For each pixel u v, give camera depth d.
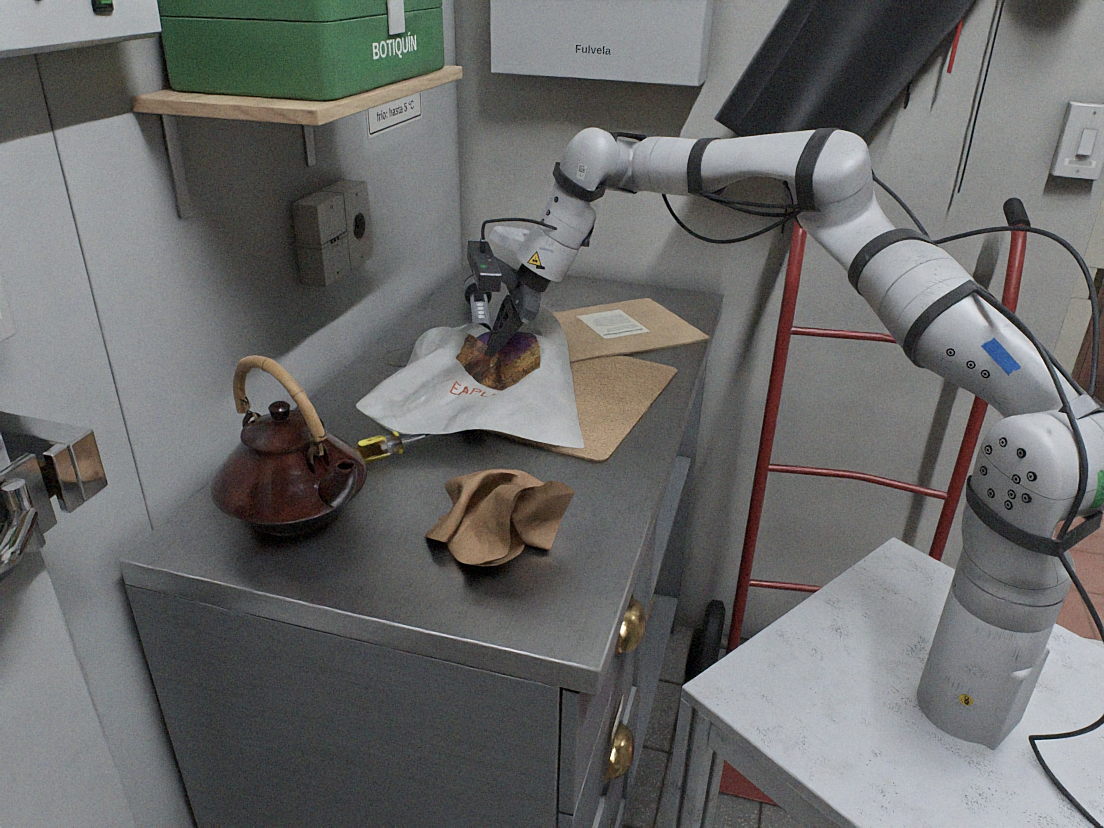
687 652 2.076
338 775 1.005
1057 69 1.392
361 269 1.416
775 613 2.063
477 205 1.783
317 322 1.306
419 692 0.894
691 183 1.032
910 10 1.348
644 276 1.757
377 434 1.185
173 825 1.134
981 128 1.464
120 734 1.006
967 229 1.546
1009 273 1.372
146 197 0.917
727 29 1.501
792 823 1.669
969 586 0.750
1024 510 0.680
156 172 0.926
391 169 1.463
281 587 0.900
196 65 0.877
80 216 0.834
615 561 0.955
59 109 0.790
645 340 1.483
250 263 1.118
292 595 0.889
